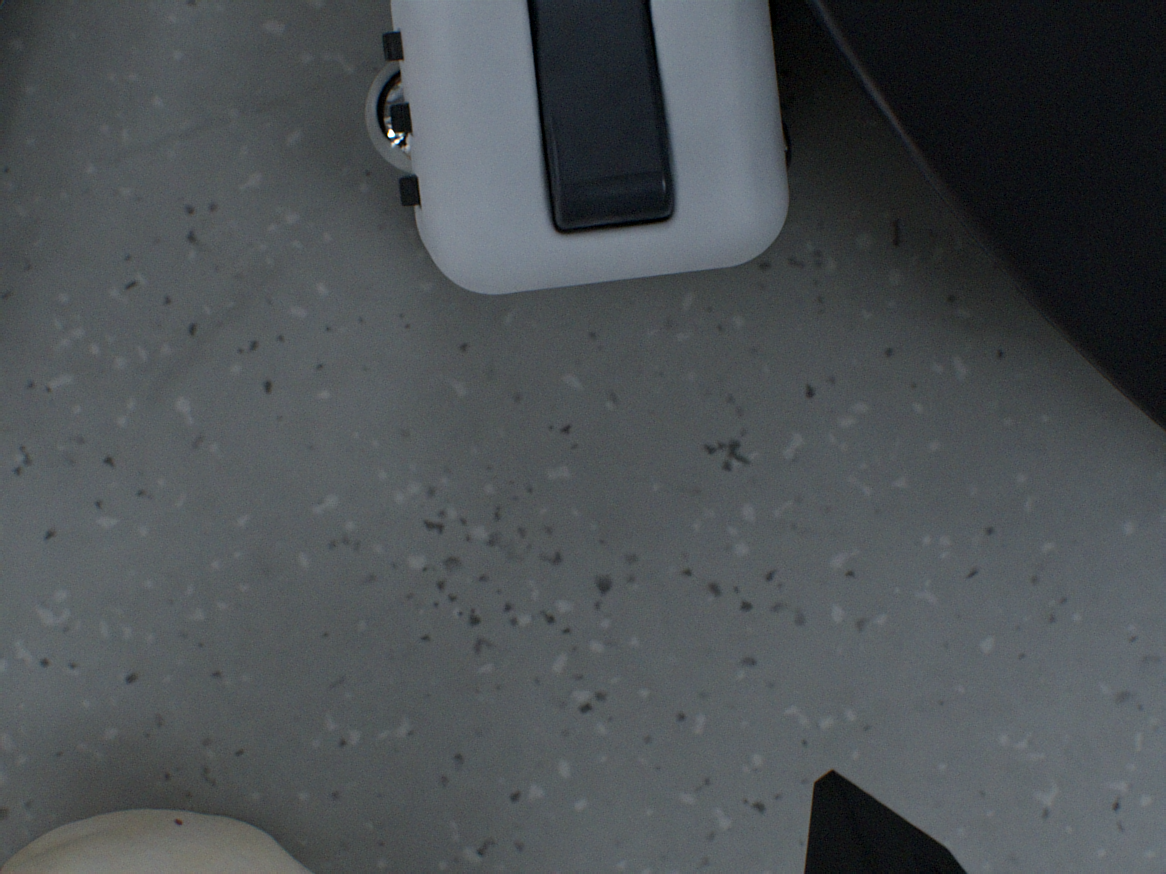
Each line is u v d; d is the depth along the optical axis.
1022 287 0.262
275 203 0.292
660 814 0.304
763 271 0.298
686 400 0.299
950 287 0.300
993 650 0.305
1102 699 0.307
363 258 0.294
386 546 0.298
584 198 0.256
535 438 0.298
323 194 0.292
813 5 0.257
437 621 0.299
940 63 0.256
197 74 0.290
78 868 0.272
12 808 0.297
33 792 0.297
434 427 0.296
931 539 0.303
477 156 0.258
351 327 0.294
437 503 0.297
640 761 0.303
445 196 0.260
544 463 0.298
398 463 0.297
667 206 0.258
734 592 0.302
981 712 0.306
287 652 0.298
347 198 0.293
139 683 0.297
